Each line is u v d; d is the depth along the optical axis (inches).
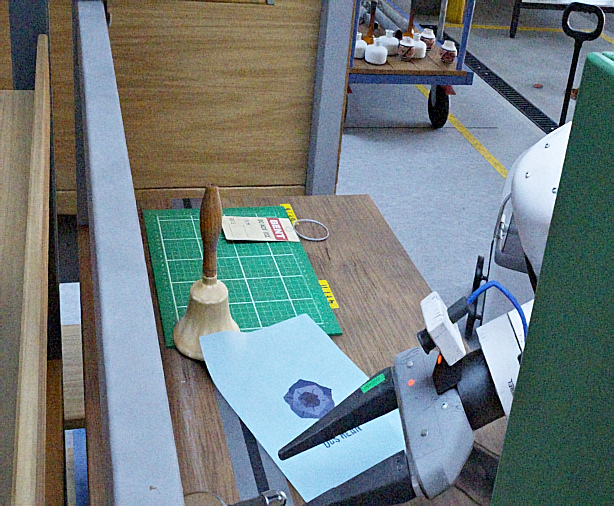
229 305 39.50
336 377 36.03
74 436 68.35
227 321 36.38
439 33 174.76
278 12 48.77
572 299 9.73
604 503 9.25
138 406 8.55
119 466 7.83
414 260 122.06
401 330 39.78
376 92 181.87
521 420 10.92
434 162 153.39
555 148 25.33
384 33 173.62
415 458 24.67
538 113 183.70
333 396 34.94
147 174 50.35
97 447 30.96
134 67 47.58
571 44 236.25
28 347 16.71
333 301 41.14
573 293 9.70
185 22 47.42
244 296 40.29
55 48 45.91
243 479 30.48
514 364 24.73
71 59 46.39
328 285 42.35
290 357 36.84
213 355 35.40
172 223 45.41
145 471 7.81
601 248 9.17
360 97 177.94
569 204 9.73
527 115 180.89
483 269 122.32
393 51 160.59
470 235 130.84
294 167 53.05
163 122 49.36
